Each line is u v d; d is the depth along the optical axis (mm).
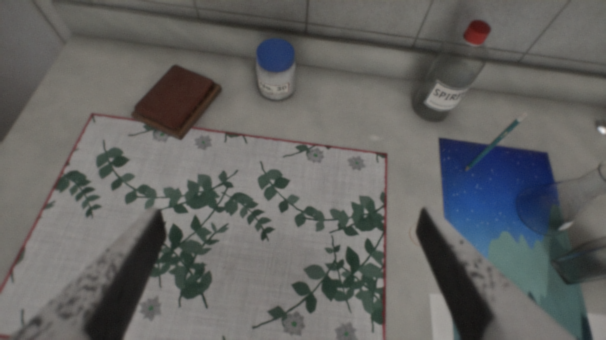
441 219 124
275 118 604
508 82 644
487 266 102
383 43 614
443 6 536
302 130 596
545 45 578
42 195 509
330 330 450
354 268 490
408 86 661
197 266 476
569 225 510
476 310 93
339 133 599
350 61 643
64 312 83
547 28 548
